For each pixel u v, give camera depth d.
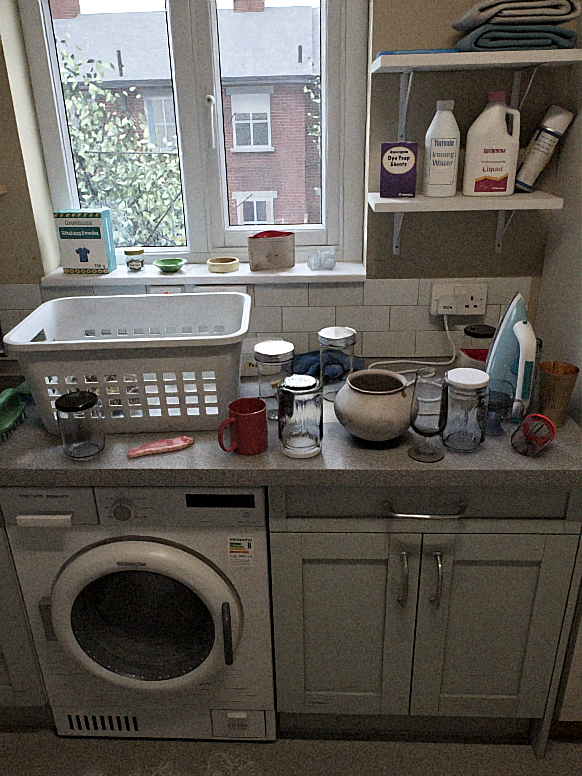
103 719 1.662
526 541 1.348
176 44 1.624
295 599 1.442
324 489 1.317
